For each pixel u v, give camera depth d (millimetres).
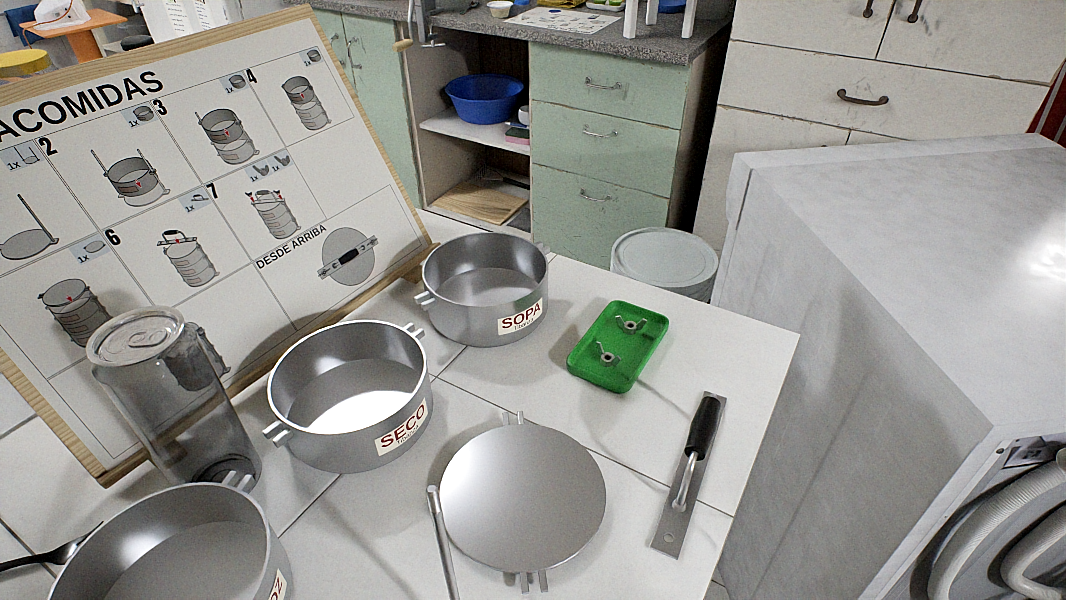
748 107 1589
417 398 499
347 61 2201
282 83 612
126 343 387
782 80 1507
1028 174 989
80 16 2559
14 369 446
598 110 1765
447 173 2496
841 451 845
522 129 2101
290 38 621
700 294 1640
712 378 581
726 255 1159
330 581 430
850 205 917
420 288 701
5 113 449
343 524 465
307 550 449
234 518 455
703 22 1737
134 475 503
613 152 1818
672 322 646
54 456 520
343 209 655
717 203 1794
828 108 1486
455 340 619
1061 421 593
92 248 485
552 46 1728
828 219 885
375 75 2165
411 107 2184
